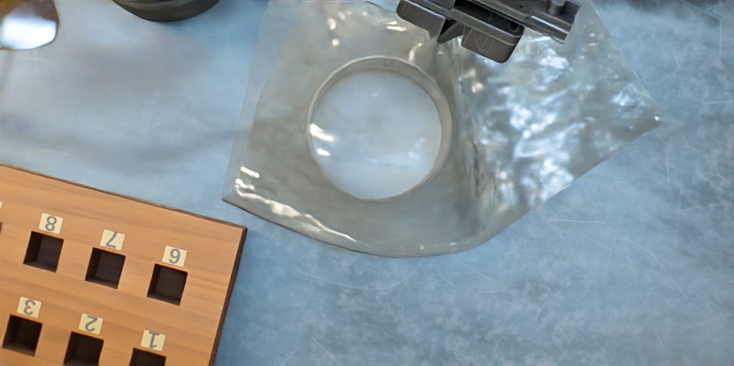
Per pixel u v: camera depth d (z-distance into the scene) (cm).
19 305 68.9
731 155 73.9
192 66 74.4
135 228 69.3
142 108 74.2
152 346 68.7
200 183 73.8
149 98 74.3
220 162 73.9
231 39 74.6
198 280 69.0
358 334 73.1
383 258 73.5
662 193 73.7
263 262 73.5
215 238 69.2
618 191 73.7
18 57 74.5
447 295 73.3
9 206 69.4
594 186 73.8
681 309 73.1
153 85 74.3
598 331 73.1
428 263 73.4
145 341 68.7
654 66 74.3
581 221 73.6
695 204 73.7
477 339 73.0
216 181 73.9
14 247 69.2
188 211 73.7
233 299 73.3
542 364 72.9
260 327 73.1
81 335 71.9
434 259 73.4
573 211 73.6
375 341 73.0
